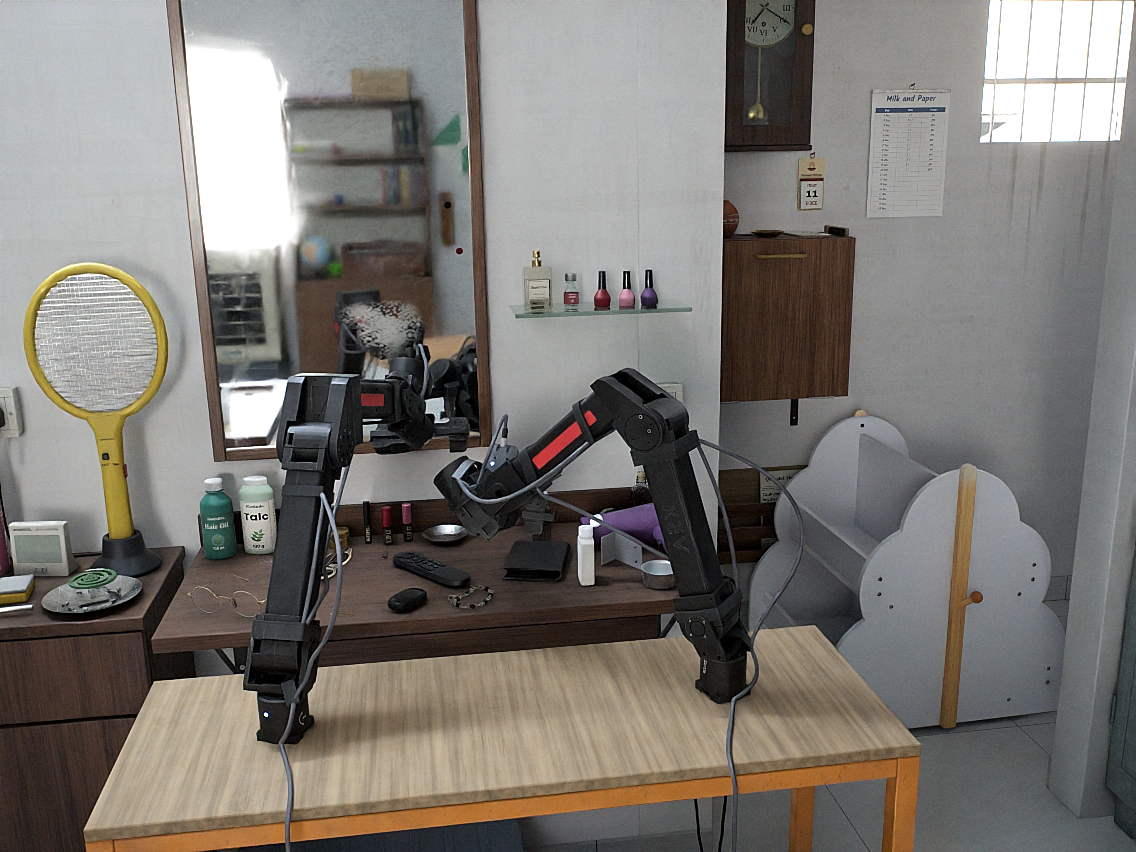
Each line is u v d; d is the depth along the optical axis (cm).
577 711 134.7
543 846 217.6
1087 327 329.5
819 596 322.2
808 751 124.6
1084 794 234.7
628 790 121.4
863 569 258.7
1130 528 219.4
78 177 174.1
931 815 238.8
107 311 180.0
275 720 127.6
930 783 251.0
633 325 193.6
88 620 160.5
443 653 161.5
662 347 195.4
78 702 163.6
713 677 135.9
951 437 332.1
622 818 219.2
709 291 194.0
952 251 317.0
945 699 269.2
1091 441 224.7
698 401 199.0
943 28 300.1
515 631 162.3
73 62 169.8
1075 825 234.1
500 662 148.3
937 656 267.8
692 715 133.2
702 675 137.6
